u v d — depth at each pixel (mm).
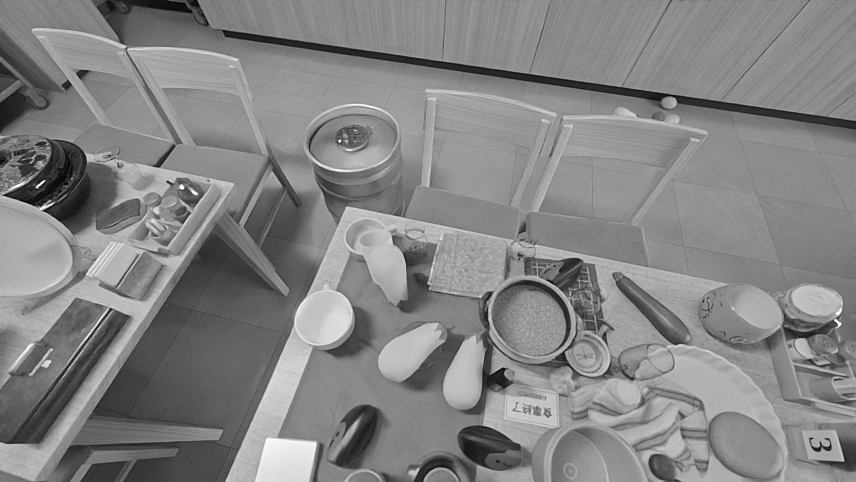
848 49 1766
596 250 1204
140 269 796
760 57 1887
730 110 2240
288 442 646
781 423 682
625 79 2158
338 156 1371
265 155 1439
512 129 1122
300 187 1913
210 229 941
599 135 1069
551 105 2272
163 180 1003
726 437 625
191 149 1454
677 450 613
